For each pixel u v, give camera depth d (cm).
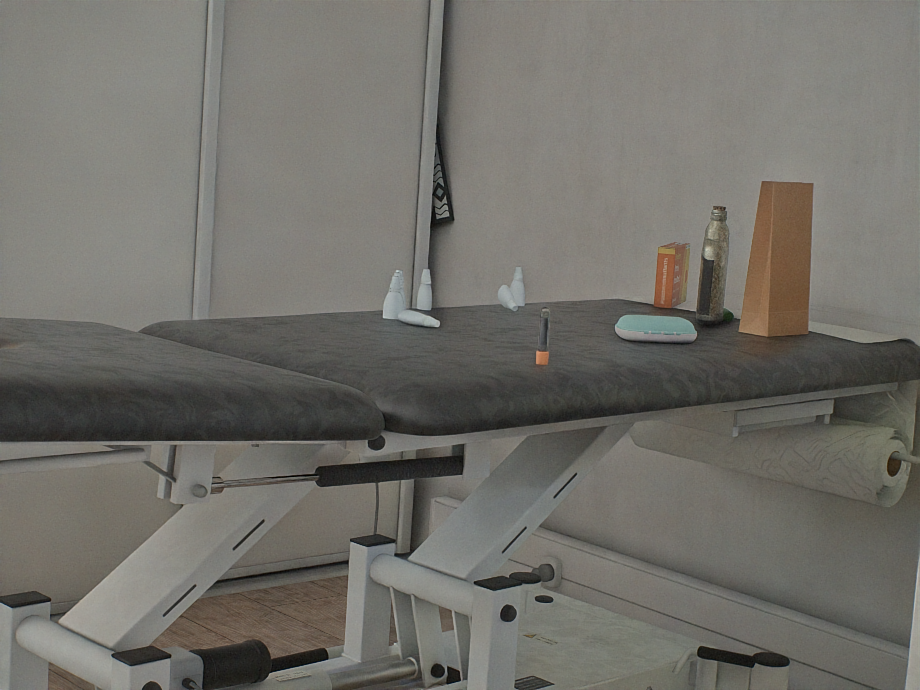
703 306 297.1
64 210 344.5
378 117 395.9
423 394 222.1
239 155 373.5
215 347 250.4
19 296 341.0
